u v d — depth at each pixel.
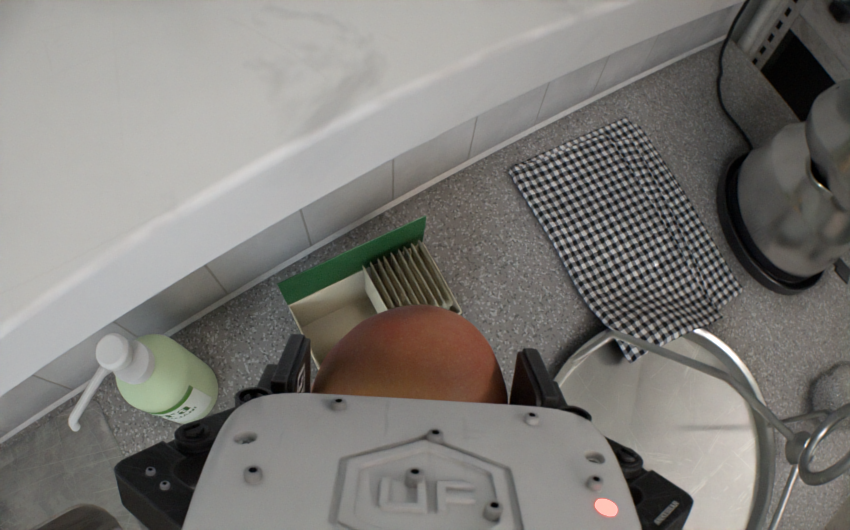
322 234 0.600
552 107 0.594
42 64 0.107
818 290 0.527
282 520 0.108
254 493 0.117
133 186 0.095
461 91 0.101
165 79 0.100
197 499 0.118
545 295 0.574
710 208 0.572
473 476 0.120
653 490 0.142
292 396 0.151
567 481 0.117
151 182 0.095
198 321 0.613
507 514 0.107
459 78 0.096
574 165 0.600
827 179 0.378
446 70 0.094
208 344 0.606
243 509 0.112
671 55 0.609
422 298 0.492
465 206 0.608
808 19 0.550
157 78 0.100
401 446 0.129
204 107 0.097
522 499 0.111
